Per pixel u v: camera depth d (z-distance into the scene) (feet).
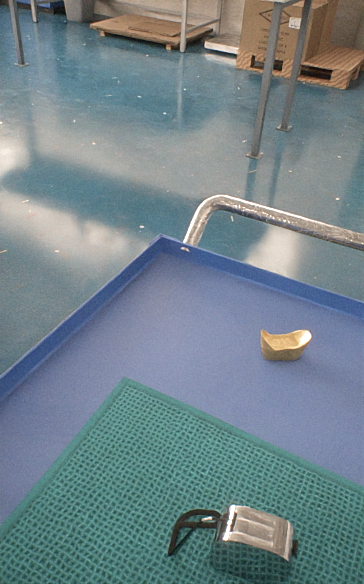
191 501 1.594
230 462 1.710
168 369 2.033
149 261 2.610
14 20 13.138
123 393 1.910
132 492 1.605
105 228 7.662
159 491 1.613
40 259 6.918
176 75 14.138
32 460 1.682
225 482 1.652
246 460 1.721
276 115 12.119
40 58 14.494
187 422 1.825
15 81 12.750
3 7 19.500
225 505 1.592
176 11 18.056
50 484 1.609
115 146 10.082
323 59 14.575
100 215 7.953
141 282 2.474
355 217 8.434
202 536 1.512
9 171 8.902
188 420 1.832
